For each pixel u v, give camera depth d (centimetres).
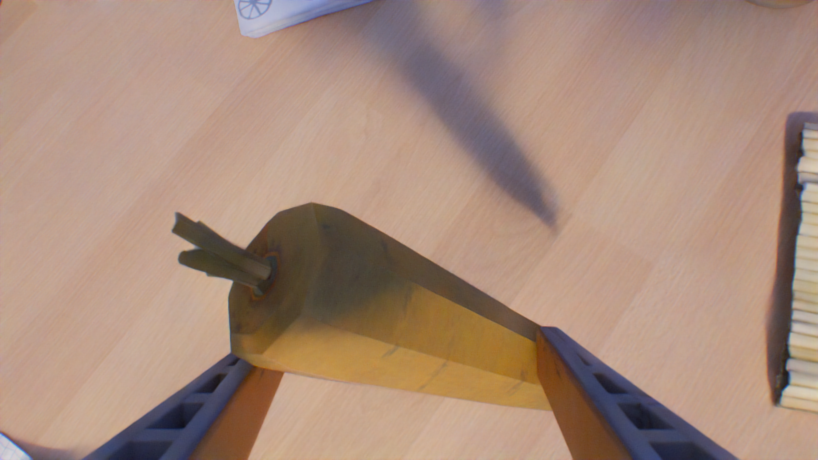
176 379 26.6
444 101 29.2
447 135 28.6
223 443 9.9
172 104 31.0
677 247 25.8
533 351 14.6
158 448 9.0
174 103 31.0
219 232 28.5
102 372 27.1
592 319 25.3
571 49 29.3
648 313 25.1
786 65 27.7
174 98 31.1
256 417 12.1
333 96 30.0
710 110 27.5
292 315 10.4
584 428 10.6
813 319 23.2
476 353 13.1
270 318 10.6
